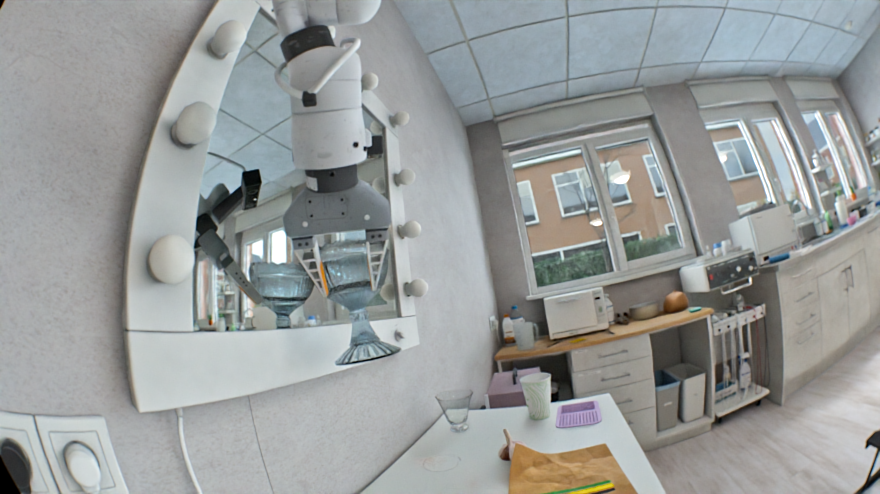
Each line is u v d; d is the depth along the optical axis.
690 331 1.409
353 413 0.456
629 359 1.286
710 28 1.257
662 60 1.670
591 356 1.355
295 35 0.191
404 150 0.981
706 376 1.175
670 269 1.726
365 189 0.291
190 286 0.219
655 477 0.271
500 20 1.397
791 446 0.493
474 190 2.145
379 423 0.516
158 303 0.179
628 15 1.309
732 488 0.543
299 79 0.212
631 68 1.805
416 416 0.661
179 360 0.184
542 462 0.417
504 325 1.766
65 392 0.066
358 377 0.503
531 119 2.250
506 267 2.101
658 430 1.192
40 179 0.073
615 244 1.965
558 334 1.602
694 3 1.095
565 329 1.587
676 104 1.897
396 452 0.533
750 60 1.454
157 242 0.168
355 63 0.230
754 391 1.029
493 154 2.308
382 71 0.914
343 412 0.434
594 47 1.608
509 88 2.009
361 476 0.409
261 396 0.297
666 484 0.818
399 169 0.808
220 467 0.197
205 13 0.263
